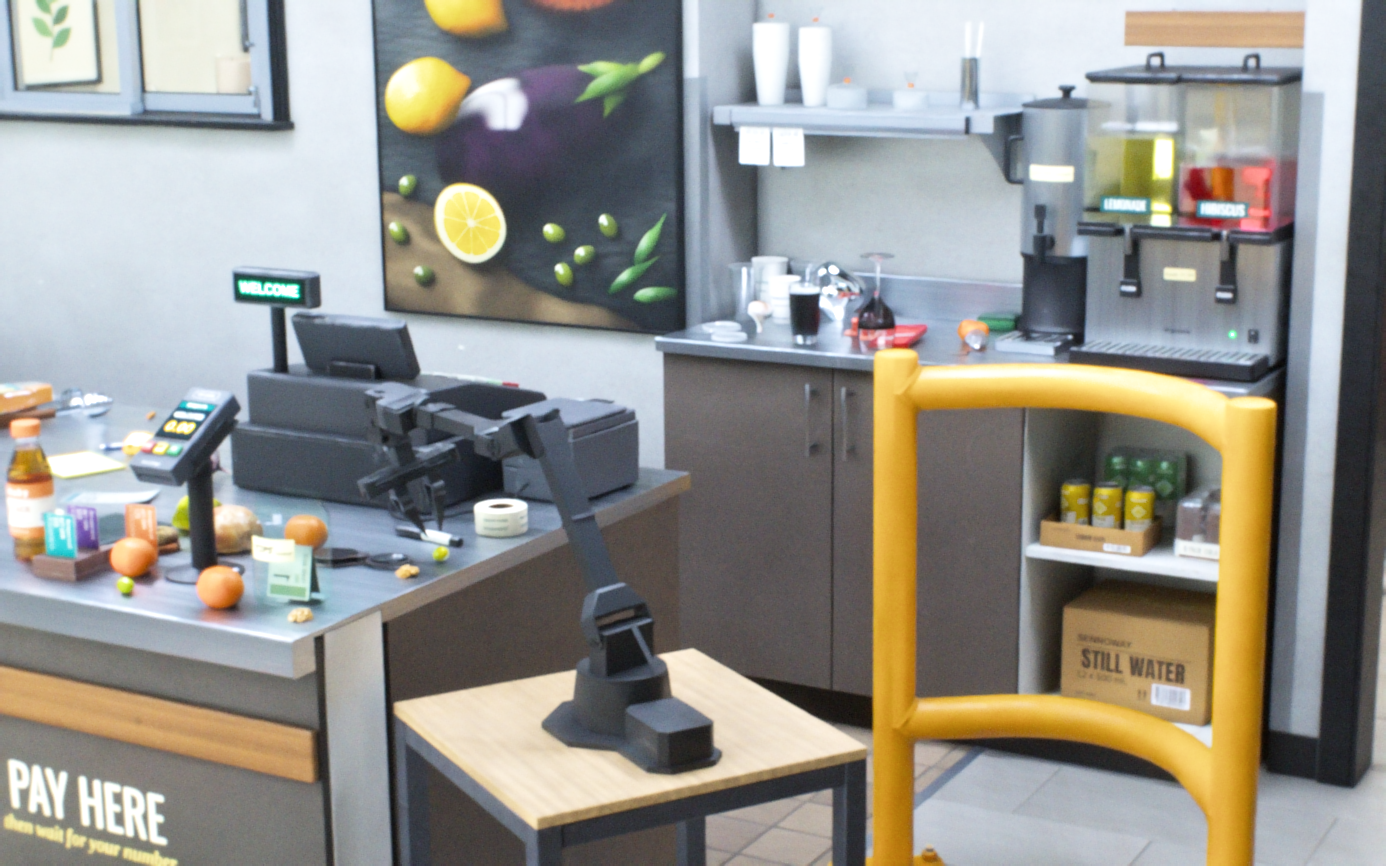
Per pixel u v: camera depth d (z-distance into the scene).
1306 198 4.544
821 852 4.434
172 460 3.049
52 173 6.308
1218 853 3.679
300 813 2.988
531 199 5.478
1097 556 4.738
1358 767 4.753
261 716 2.988
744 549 5.133
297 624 2.932
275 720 2.976
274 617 2.964
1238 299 4.608
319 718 2.937
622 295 5.401
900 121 4.981
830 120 5.067
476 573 3.225
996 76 5.144
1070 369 3.970
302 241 5.899
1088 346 4.698
